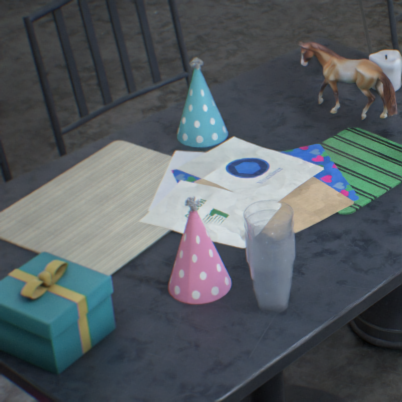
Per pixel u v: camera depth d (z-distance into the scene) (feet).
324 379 9.255
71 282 5.685
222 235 6.632
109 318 5.834
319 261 6.428
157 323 5.941
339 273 6.332
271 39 14.924
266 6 15.868
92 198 6.948
